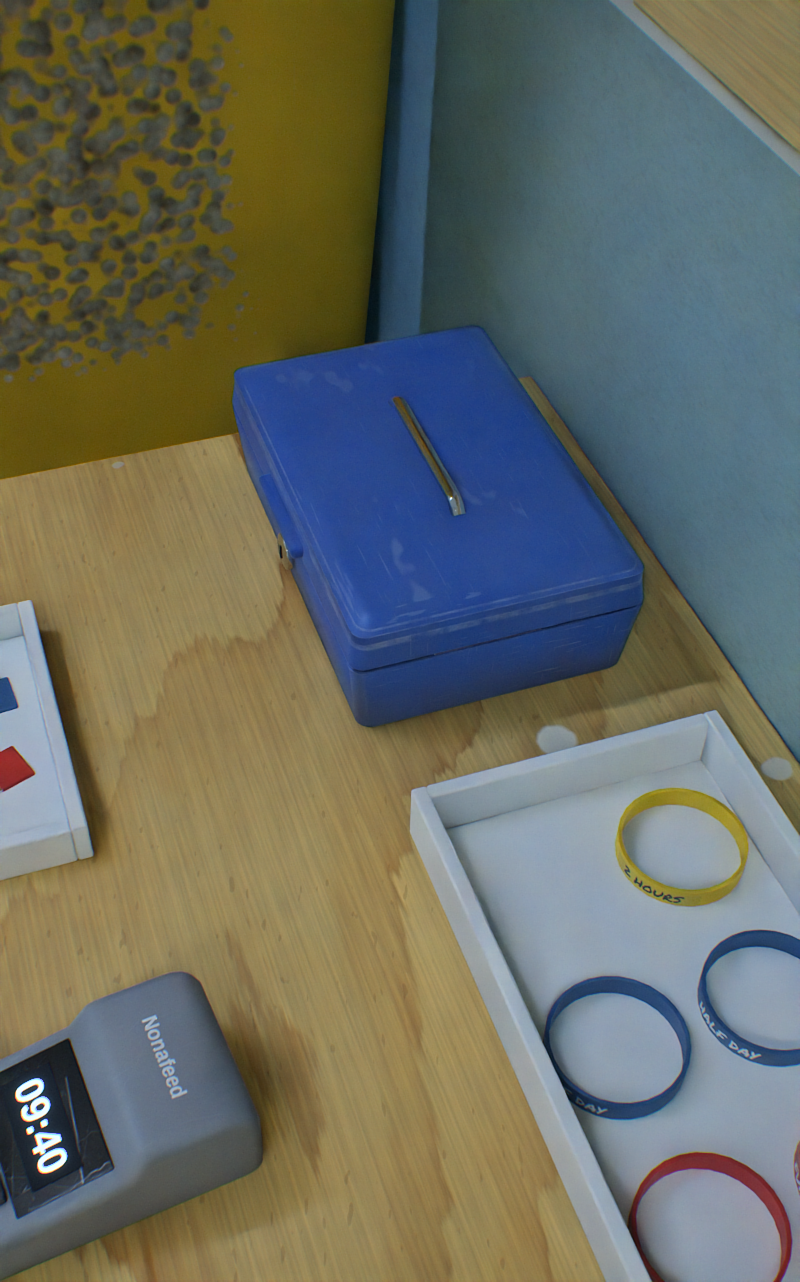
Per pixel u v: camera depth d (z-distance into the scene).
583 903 0.720
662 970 0.694
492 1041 0.674
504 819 0.755
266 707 0.815
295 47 0.961
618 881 0.730
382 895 0.729
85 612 0.865
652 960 0.698
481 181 1.051
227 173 1.012
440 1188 0.626
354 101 1.012
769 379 0.738
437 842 0.709
